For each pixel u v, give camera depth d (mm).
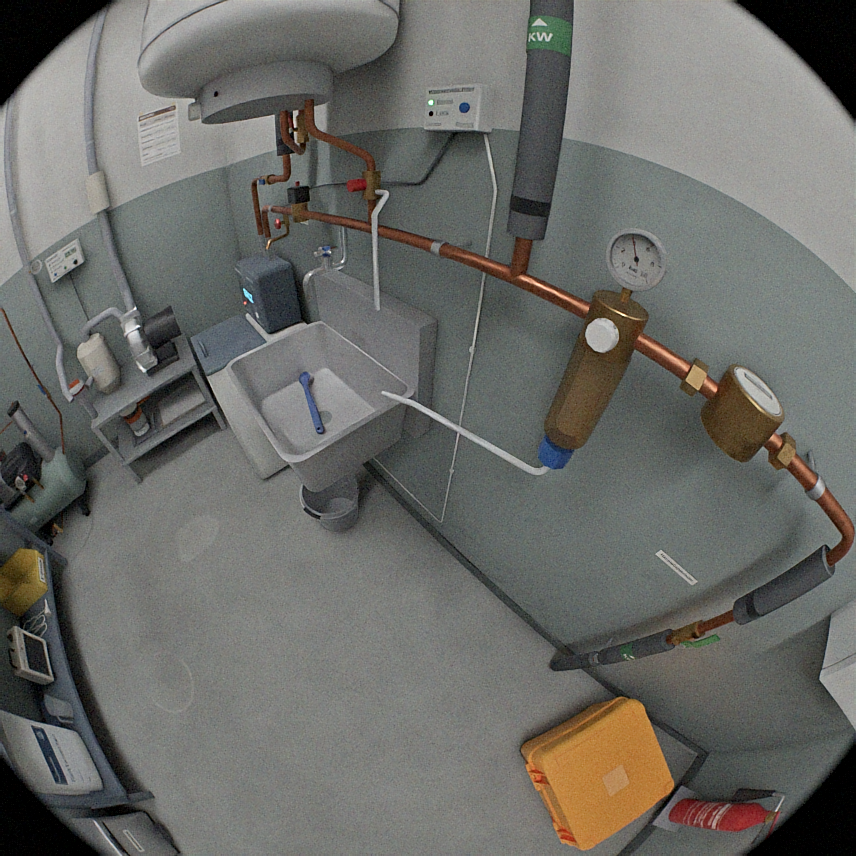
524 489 713
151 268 1157
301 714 792
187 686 765
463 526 1050
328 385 1006
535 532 759
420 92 346
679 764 521
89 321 911
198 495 1342
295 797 552
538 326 480
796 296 163
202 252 1324
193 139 867
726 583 370
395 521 1337
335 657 953
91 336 967
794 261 146
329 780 627
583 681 883
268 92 236
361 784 630
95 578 945
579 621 796
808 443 205
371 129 463
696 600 437
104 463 1394
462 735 777
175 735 602
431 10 202
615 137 228
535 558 816
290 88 246
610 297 305
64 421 1111
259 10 92
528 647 994
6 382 684
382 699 862
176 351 1314
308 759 674
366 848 424
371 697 865
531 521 751
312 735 742
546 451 475
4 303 514
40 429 978
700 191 197
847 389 136
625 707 619
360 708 834
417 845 448
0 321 529
